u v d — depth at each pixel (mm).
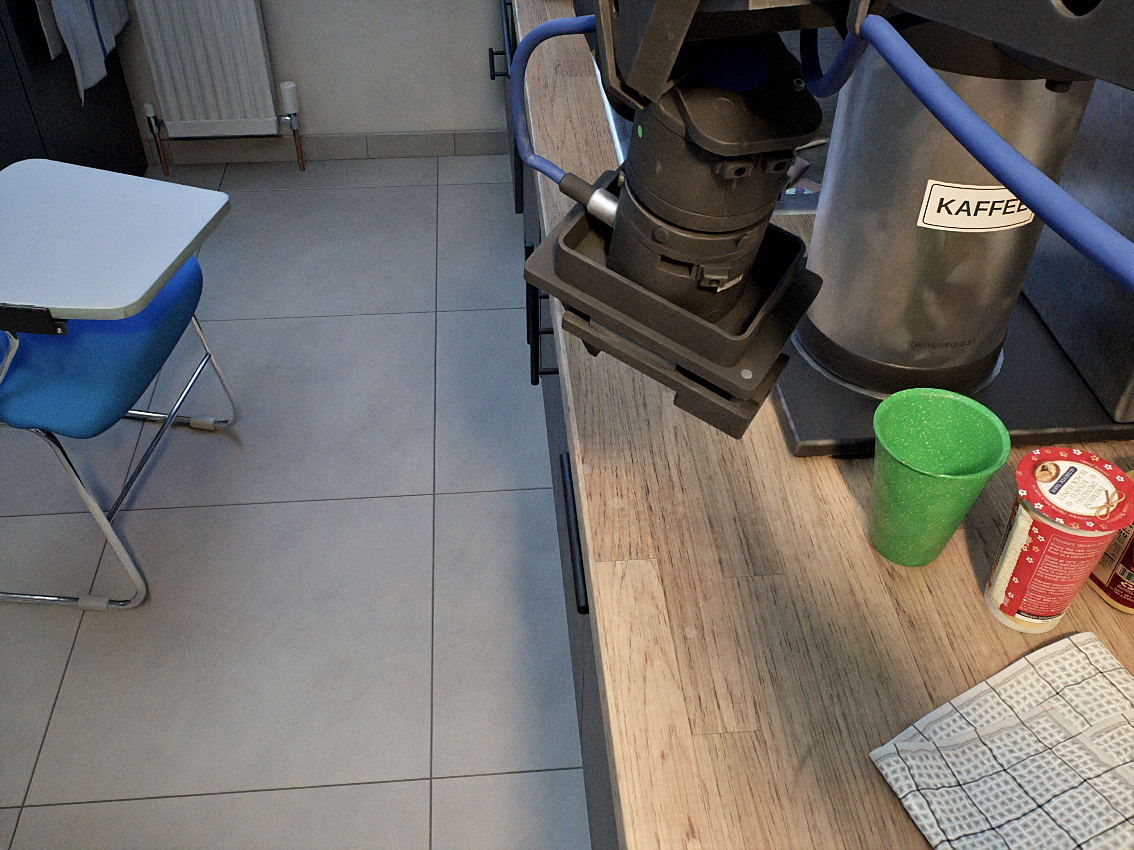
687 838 570
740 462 791
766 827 575
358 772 1588
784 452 800
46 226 1487
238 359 2327
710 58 338
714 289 397
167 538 1932
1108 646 669
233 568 1881
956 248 724
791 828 575
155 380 2270
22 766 1586
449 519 1978
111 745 1615
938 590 701
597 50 384
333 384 2268
